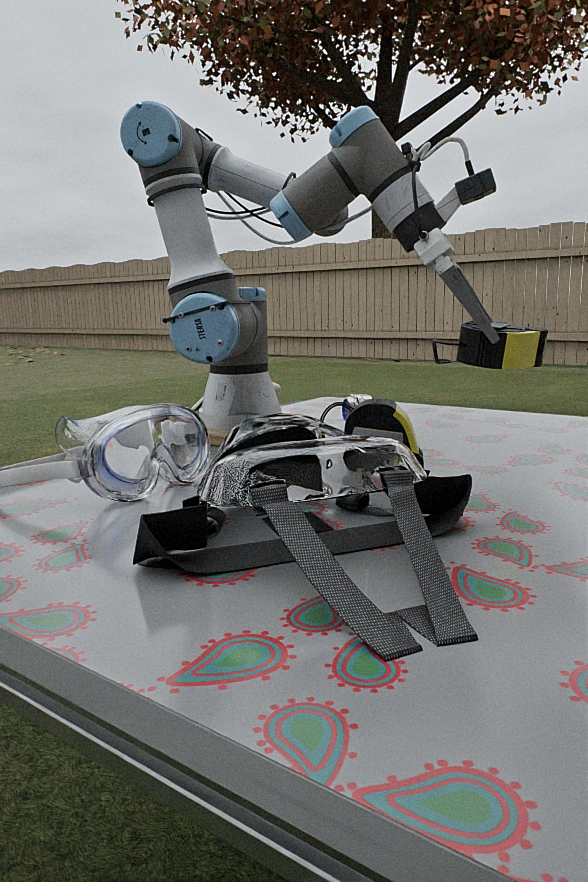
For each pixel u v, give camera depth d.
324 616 0.418
